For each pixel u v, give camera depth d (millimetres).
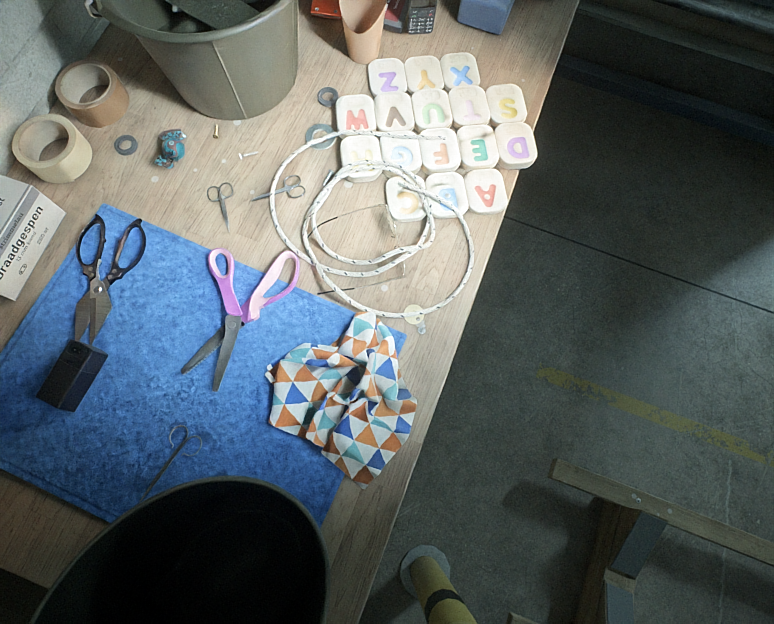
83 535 696
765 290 1766
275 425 730
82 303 776
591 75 1803
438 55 935
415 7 887
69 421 733
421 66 916
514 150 862
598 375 1668
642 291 1754
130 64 913
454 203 841
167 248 812
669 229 1822
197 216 833
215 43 686
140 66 913
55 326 772
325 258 818
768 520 1555
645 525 1357
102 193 841
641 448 1606
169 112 887
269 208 840
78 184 844
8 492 709
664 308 1738
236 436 733
